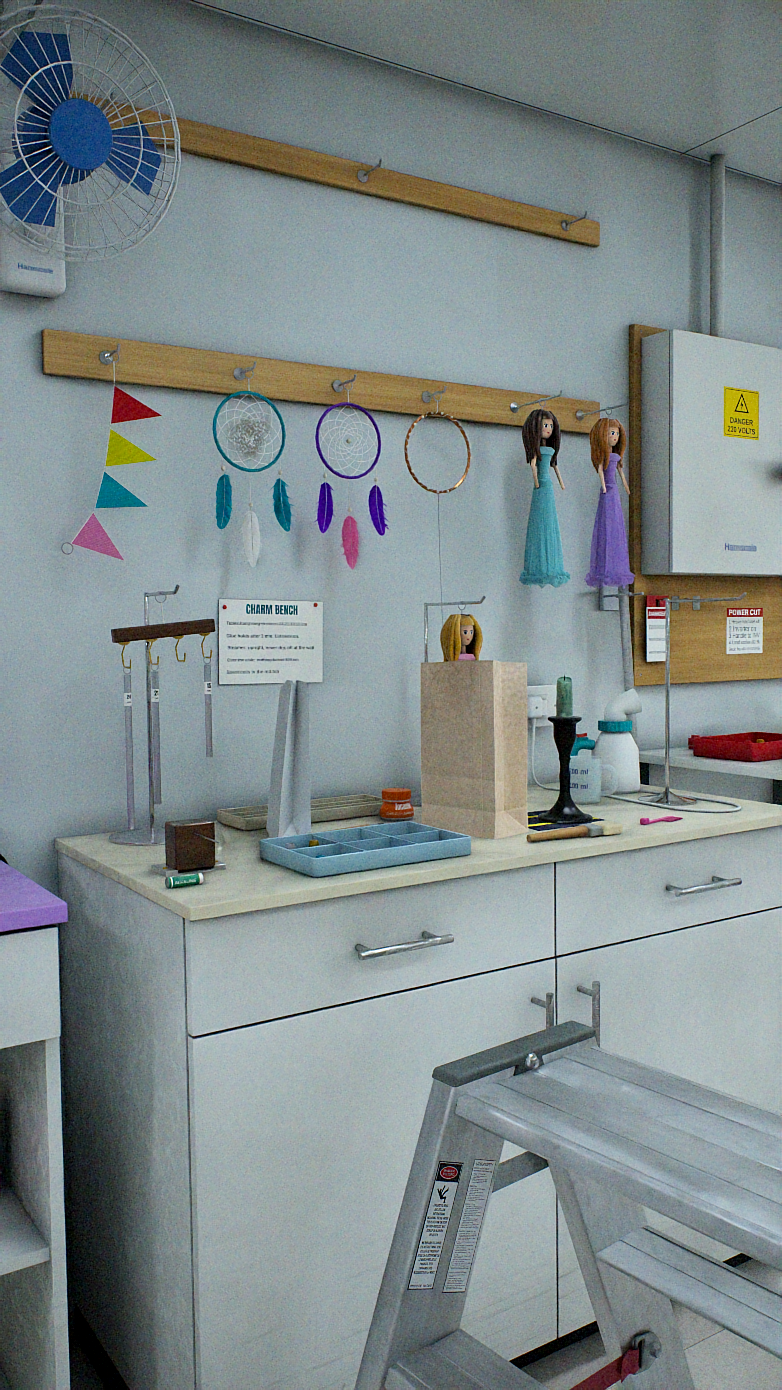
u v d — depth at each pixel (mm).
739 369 2531
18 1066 1540
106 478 1816
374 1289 1572
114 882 1621
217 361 1952
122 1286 1670
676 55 2109
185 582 1955
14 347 1781
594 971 1773
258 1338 1475
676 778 2641
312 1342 1520
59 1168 1440
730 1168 900
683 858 1872
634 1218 1224
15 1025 1386
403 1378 989
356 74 2093
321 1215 1519
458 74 2171
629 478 2513
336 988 1516
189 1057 1418
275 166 1995
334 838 1733
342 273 2096
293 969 1479
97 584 1871
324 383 2068
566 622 2434
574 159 2388
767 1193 860
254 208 1994
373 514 2086
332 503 2034
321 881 1510
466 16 1965
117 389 1820
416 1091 1596
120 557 1835
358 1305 1558
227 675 2002
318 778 2117
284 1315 1495
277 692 2062
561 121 2364
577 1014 1758
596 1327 1895
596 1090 1054
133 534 1900
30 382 1797
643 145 2494
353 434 2124
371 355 2138
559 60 2122
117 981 1629
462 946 1629
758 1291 1110
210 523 1975
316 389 2059
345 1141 1535
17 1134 1561
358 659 2153
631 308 2496
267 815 1865
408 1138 1592
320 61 2052
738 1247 811
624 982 1810
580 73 2173
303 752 1736
